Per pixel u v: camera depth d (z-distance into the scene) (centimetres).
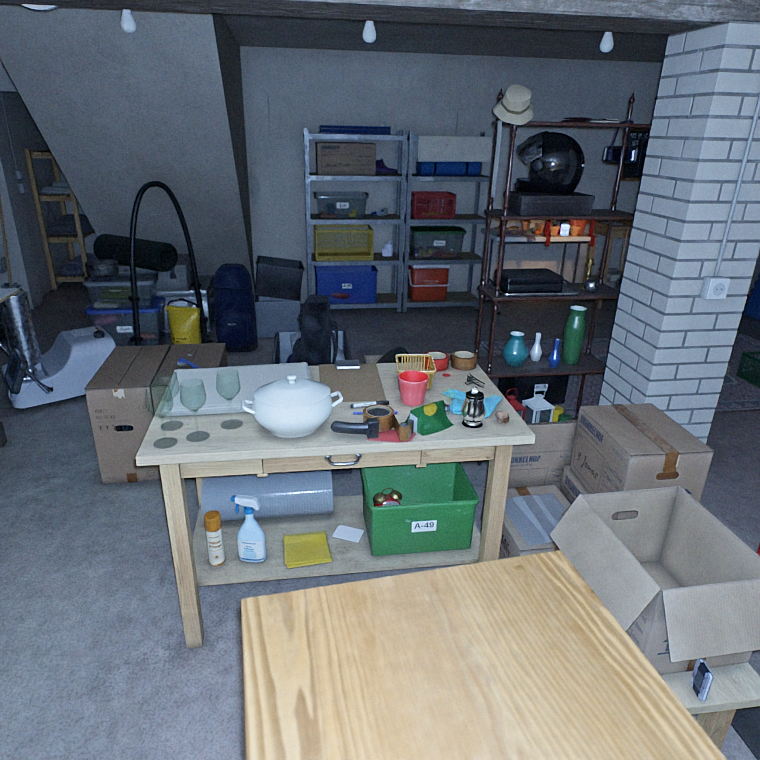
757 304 578.7
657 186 245.5
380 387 213.6
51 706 181.8
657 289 247.9
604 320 567.0
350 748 79.0
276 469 180.8
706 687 145.4
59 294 614.3
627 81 560.1
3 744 170.5
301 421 172.7
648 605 143.7
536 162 264.9
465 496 222.7
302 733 80.8
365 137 508.2
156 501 281.4
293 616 100.1
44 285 611.6
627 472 207.1
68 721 177.4
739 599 141.8
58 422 353.3
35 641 204.4
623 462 209.0
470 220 549.9
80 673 192.9
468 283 616.0
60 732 174.1
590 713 84.5
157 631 209.5
